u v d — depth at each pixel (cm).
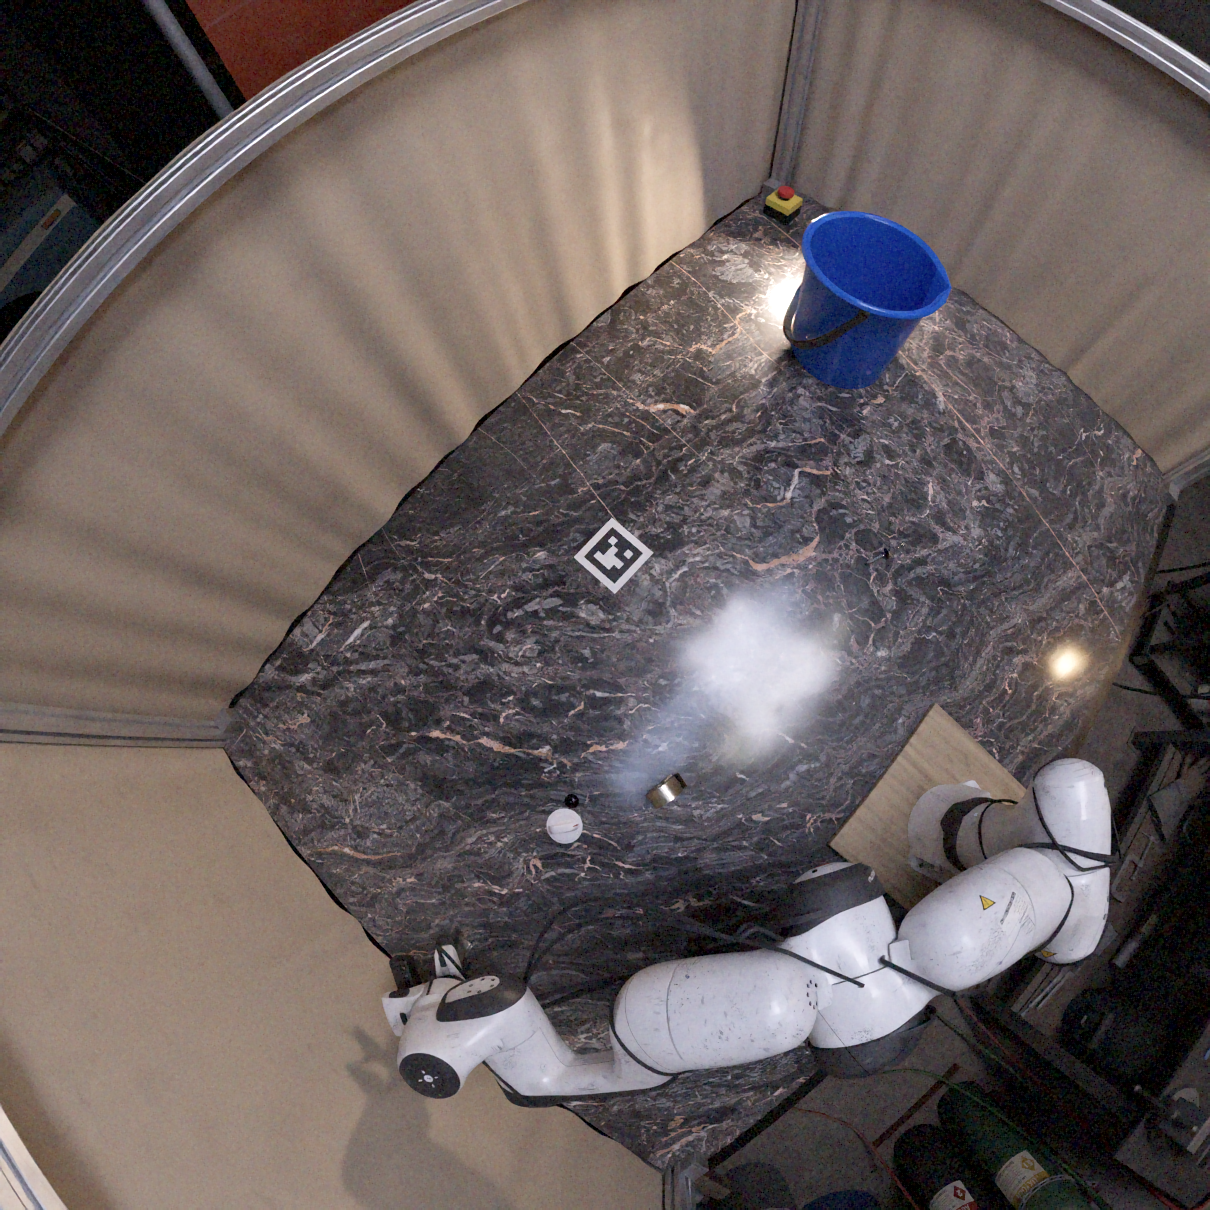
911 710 85.2
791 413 100.0
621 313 108.6
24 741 47.7
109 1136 22.3
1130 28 33.7
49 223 135.0
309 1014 56.5
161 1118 27.8
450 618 95.4
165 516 58.0
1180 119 39.7
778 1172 115.3
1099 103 48.2
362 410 77.2
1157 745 129.6
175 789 71.8
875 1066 32.3
